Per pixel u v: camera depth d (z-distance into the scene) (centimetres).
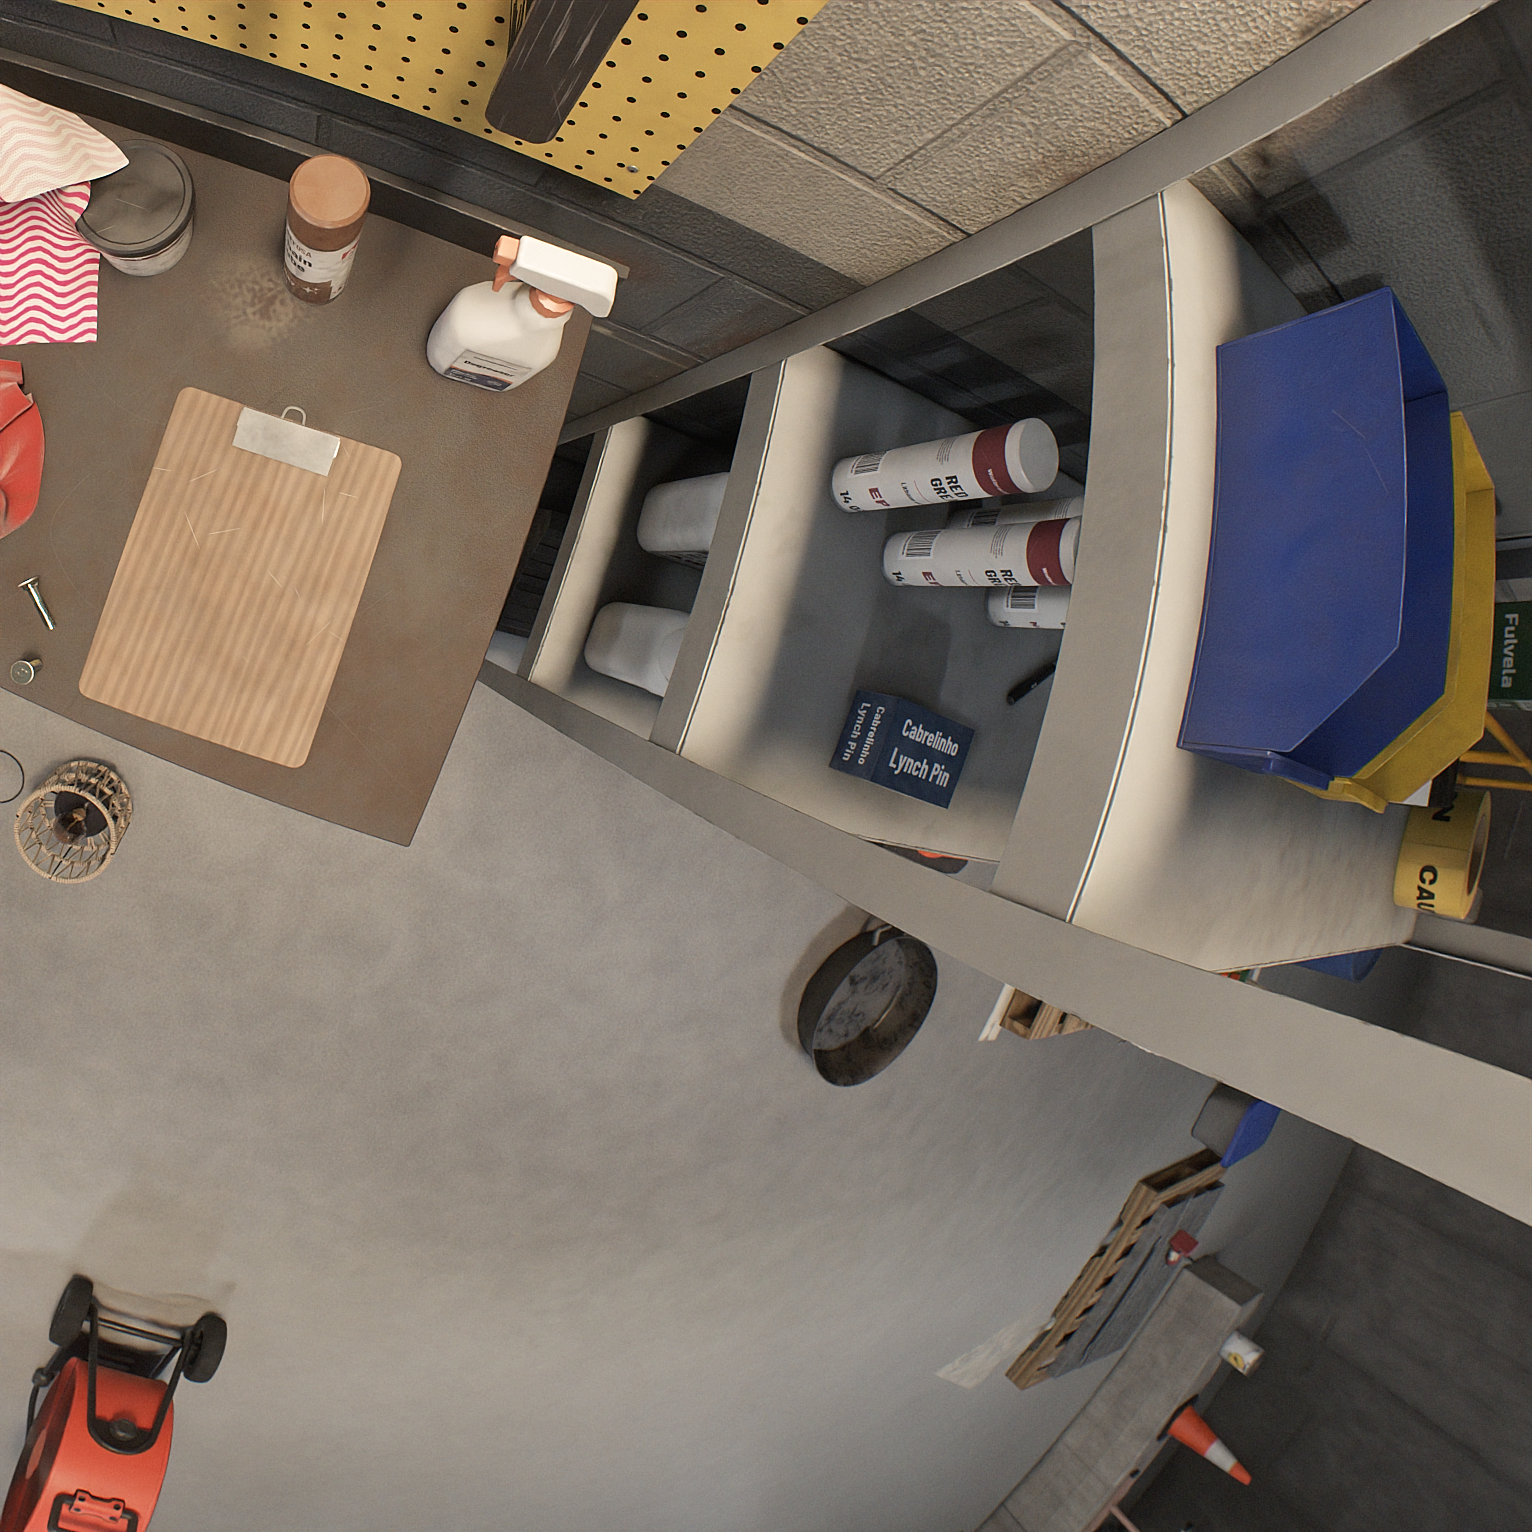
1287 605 16.8
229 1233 123.7
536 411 77.2
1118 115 28.6
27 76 79.4
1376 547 12.1
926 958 128.2
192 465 75.7
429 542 74.5
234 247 80.7
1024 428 42.8
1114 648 24.1
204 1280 119.5
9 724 152.0
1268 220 24.9
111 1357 110.3
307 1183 127.7
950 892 27.3
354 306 79.4
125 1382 90.2
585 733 78.7
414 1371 108.8
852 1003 133.2
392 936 142.5
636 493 108.1
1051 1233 93.9
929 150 40.3
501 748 151.2
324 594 73.1
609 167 55.9
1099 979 16.0
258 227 81.2
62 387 77.6
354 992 139.6
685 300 74.3
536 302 57.2
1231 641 19.7
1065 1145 107.5
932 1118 120.8
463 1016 137.9
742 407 93.2
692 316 76.7
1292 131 19.6
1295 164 20.7
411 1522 82.2
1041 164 35.4
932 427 66.7
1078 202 33.9
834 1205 116.1
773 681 61.7
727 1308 108.3
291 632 72.4
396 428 76.8
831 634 62.5
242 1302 117.4
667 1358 103.8
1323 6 13.5
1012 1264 92.8
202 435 76.3
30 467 75.0
